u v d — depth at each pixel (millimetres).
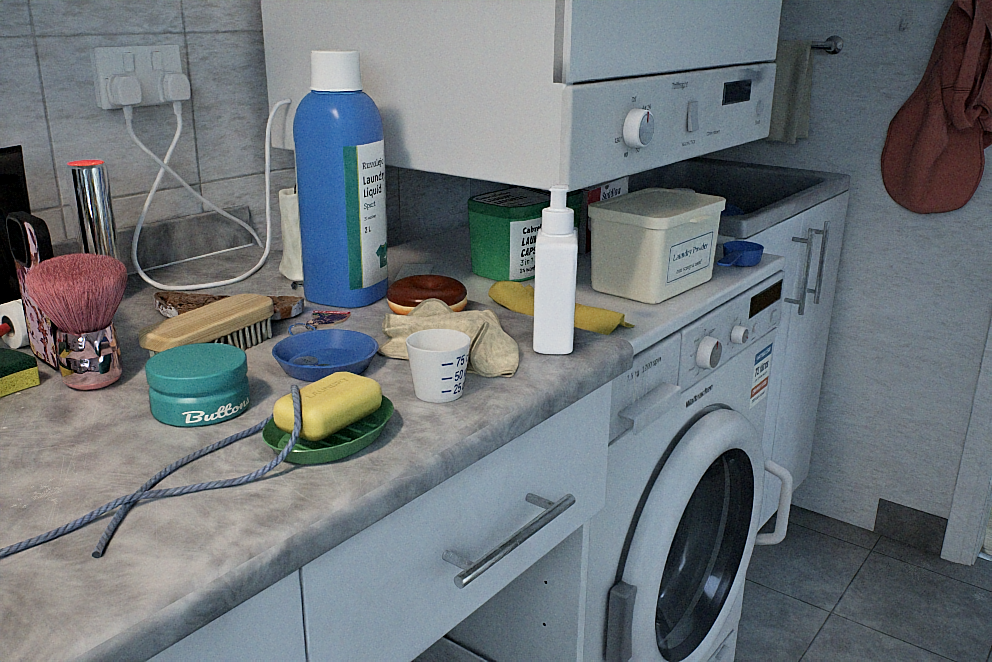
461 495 805
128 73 1113
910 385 2102
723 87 1276
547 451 912
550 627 1139
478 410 799
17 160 964
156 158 1145
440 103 1085
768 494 2042
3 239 946
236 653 625
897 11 1908
